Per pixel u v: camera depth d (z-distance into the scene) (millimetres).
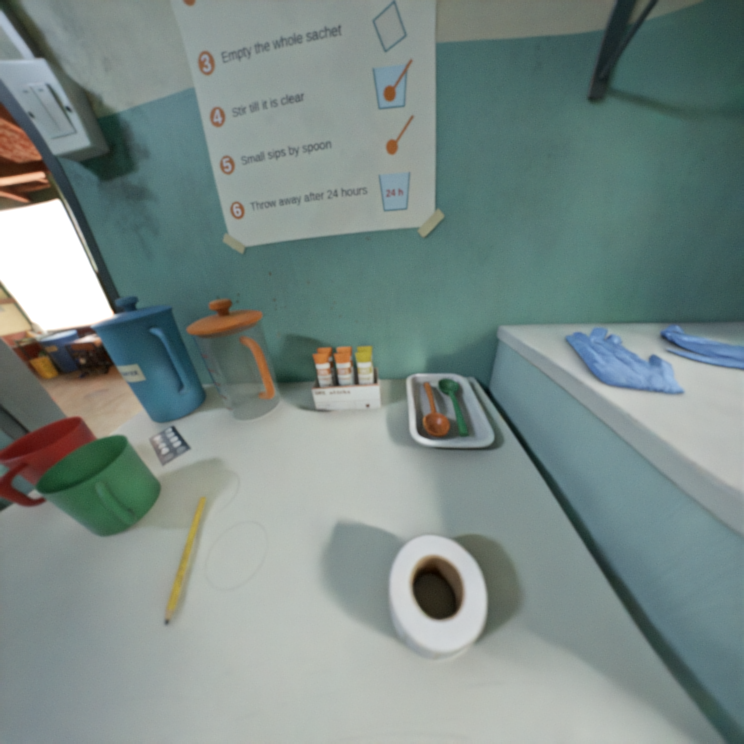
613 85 238
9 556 181
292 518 223
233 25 230
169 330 351
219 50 241
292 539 204
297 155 303
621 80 235
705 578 119
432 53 239
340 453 300
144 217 346
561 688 109
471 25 223
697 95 237
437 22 224
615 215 310
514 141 280
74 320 7797
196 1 221
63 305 7402
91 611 146
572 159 282
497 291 382
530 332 363
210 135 290
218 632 141
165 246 370
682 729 99
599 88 237
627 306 375
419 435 313
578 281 363
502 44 229
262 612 153
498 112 265
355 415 370
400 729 102
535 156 286
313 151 300
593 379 225
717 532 114
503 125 272
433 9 218
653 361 240
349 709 109
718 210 290
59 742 106
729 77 231
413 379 431
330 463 286
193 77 255
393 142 291
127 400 1840
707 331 327
